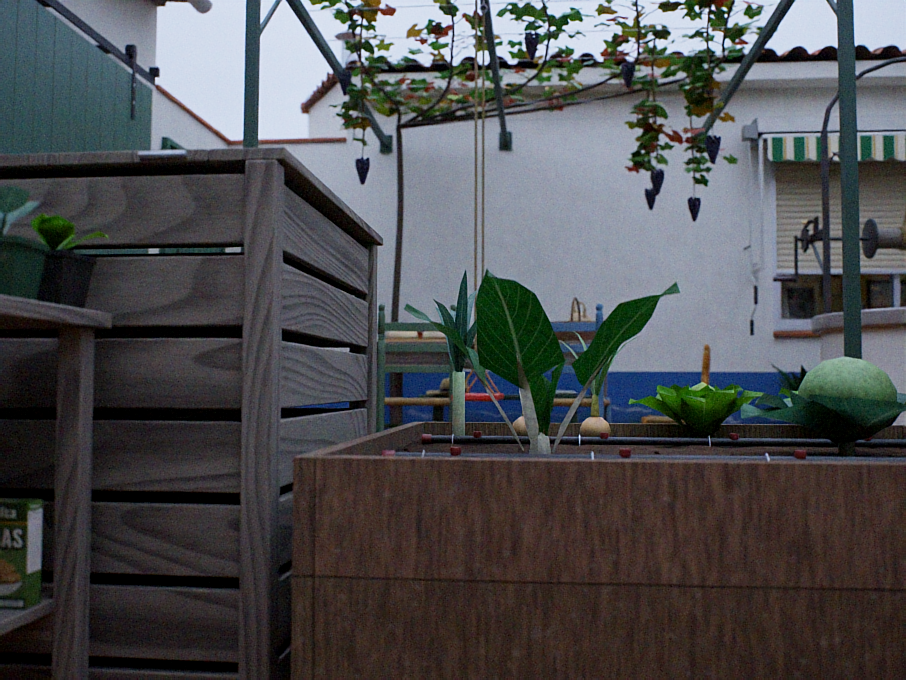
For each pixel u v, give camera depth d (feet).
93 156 4.183
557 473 3.405
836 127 19.944
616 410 20.827
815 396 4.663
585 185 21.156
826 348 14.533
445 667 3.411
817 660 3.275
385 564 3.454
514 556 3.406
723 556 3.327
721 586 3.341
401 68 21.140
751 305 20.632
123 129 15.761
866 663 3.257
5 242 3.336
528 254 21.213
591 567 3.374
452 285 21.361
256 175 4.057
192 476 4.059
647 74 17.559
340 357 5.535
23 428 4.152
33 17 12.909
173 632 4.032
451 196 21.468
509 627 3.394
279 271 4.112
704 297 20.749
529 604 3.391
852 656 3.263
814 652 3.277
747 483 3.332
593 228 21.088
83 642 3.808
